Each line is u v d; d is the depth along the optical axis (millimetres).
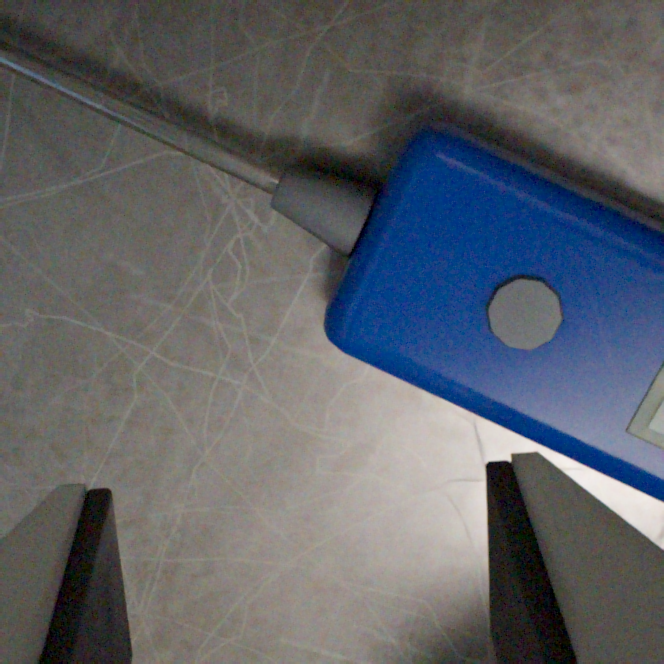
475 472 302
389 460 304
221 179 290
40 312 303
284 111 285
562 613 104
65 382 307
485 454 301
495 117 281
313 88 283
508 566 116
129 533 315
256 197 291
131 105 278
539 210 267
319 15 279
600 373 275
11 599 108
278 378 301
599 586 102
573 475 300
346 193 276
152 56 285
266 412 304
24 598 108
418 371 279
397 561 310
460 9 276
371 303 276
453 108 281
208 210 293
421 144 268
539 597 107
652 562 105
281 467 307
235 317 298
